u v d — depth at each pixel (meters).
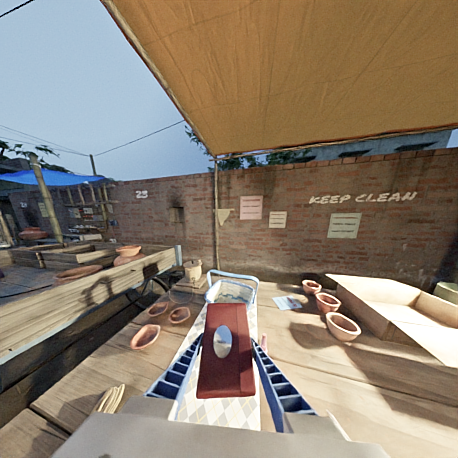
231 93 0.686
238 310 0.150
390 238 1.272
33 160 1.240
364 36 0.464
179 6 0.404
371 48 0.498
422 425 0.207
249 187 1.492
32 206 2.628
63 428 0.207
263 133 1.037
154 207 1.889
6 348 0.338
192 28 0.449
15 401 0.595
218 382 0.103
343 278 0.580
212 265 1.865
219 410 0.222
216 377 0.105
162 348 0.332
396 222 1.232
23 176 1.485
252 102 0.743
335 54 0.520
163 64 0.555
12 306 0.344
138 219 2.016
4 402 0.592
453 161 1.052
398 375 0.273
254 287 0.633
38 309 0.387
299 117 0.869
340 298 0.517
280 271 1.631
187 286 0.628
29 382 0.665
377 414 0.218
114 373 0.278
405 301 0.488
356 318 0.432
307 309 0.476
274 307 0.490
